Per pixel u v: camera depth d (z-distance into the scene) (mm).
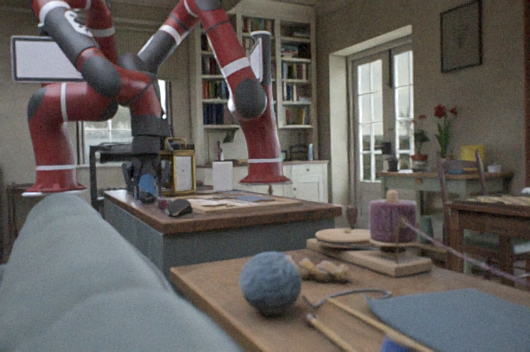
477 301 594
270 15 5146
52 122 1566
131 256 517
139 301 339
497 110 3347
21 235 956
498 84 3331
